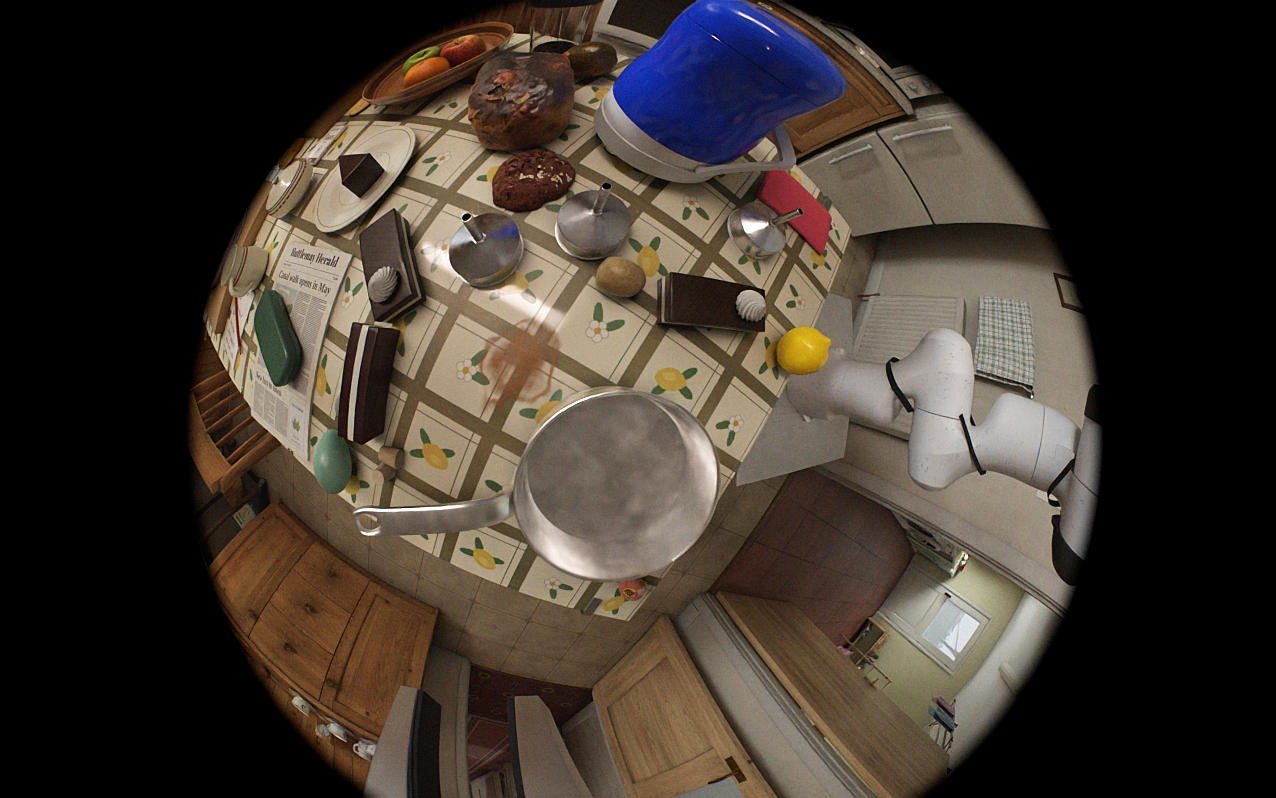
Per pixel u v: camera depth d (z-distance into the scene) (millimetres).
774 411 586
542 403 305
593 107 205
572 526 346
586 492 340
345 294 189
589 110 208
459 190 204
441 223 212
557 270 272
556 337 292
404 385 252
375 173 131
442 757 468
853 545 1975
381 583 925
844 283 1276
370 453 252
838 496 1679
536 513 314
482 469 304
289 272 121
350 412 192
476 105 115
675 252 301
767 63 59
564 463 324
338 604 594
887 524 2161
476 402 283
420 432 269
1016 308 341
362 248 156
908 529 2173
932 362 263
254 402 135
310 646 304
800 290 360
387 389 241
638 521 370
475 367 274
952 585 2152
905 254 1075
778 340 369
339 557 807
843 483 1134
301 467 687
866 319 1187
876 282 1261
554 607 1259
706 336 339
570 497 336
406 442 265
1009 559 292
